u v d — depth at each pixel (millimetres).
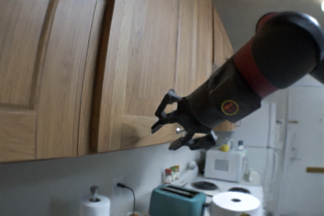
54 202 552
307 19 191
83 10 265
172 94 353
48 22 219
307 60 202
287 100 2557
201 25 797
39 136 215
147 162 1072
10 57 179
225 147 1657
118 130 351
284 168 2457
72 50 255
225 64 281
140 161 1010
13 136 184
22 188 458
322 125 2264
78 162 655
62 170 592
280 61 213
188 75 657
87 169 691
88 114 312
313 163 2267
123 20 350
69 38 249
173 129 562
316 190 2182
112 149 337
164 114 387
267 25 229
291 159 2432
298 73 216
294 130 2467
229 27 1892
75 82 264
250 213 577
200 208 767
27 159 198
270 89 245
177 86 578
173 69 569
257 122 1929
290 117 2501
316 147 2275
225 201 662
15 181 442
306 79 2435
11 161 180
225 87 247
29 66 207
